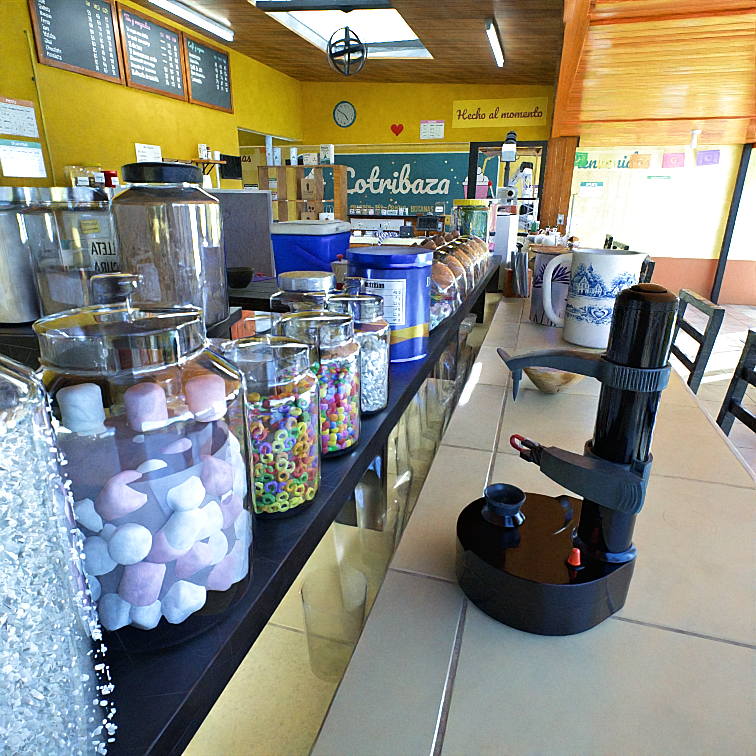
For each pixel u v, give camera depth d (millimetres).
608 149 7153
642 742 343
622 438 398
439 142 6472
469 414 855
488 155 7061
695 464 700
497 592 426
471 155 6403
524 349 1220
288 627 660
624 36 2241
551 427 809
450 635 425
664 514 589
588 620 422
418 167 7959
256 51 5272
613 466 390
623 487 372
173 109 4523
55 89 3436
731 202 6864
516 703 368
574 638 423
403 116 6493
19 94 3209
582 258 1188
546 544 449
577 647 415
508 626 434
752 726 354
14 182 3236
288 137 6562
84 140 3691
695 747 340
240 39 4850
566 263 1364
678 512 593
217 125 5142
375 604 456
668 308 363
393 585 479
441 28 4104
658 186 7113
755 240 6982
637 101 3759
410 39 5091
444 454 722
